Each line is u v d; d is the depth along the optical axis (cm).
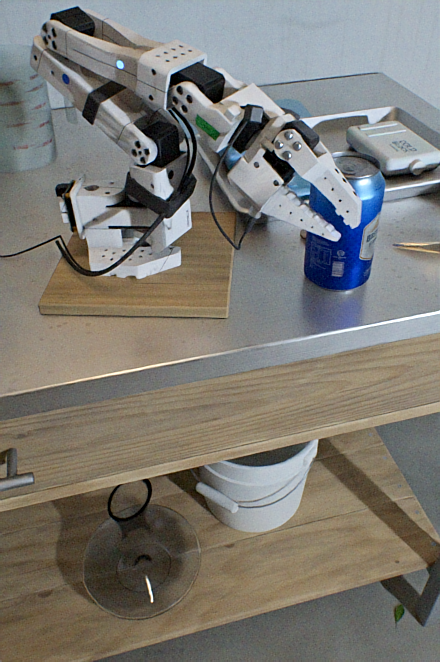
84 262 59.6
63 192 56.7
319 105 95.4
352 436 131.3
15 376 49.1
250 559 109.7
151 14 92.8
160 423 59.3
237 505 104.1
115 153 83.1
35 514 118.2
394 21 103.3
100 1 89.9
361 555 109.8
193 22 95.1
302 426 65.7
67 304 54.3
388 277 58.5
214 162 79.6
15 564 110.2
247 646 116.9
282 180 44.3
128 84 46.4
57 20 47.8
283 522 114.5
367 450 128.2
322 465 125.5
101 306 54.1
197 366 50.8
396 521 115.0
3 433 54.6
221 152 78.0
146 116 50.6
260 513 108.3
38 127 84.0
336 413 65.8
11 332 53.5
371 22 102.4
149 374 50.0
